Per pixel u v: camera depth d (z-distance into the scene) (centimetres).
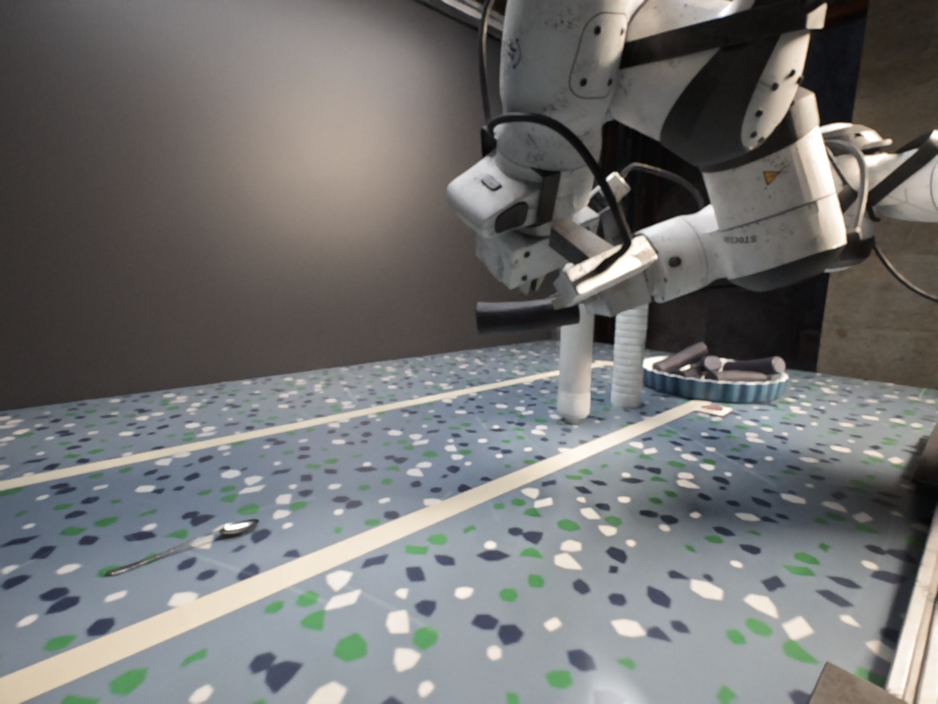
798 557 38.4
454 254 132.2
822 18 29.0
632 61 33.6
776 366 92.2
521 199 36.9
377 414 75.9
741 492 49.9
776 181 39.6
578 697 25.4
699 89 30.6
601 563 37.3
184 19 83.8
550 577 35.5
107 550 38.2
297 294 104.2
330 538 40.3
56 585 33.9
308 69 99.1
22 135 72.4
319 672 26.8
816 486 51.6
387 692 25.6
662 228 51.0
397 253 119.8
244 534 40.8
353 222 110.7
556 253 44.7
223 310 94.6
